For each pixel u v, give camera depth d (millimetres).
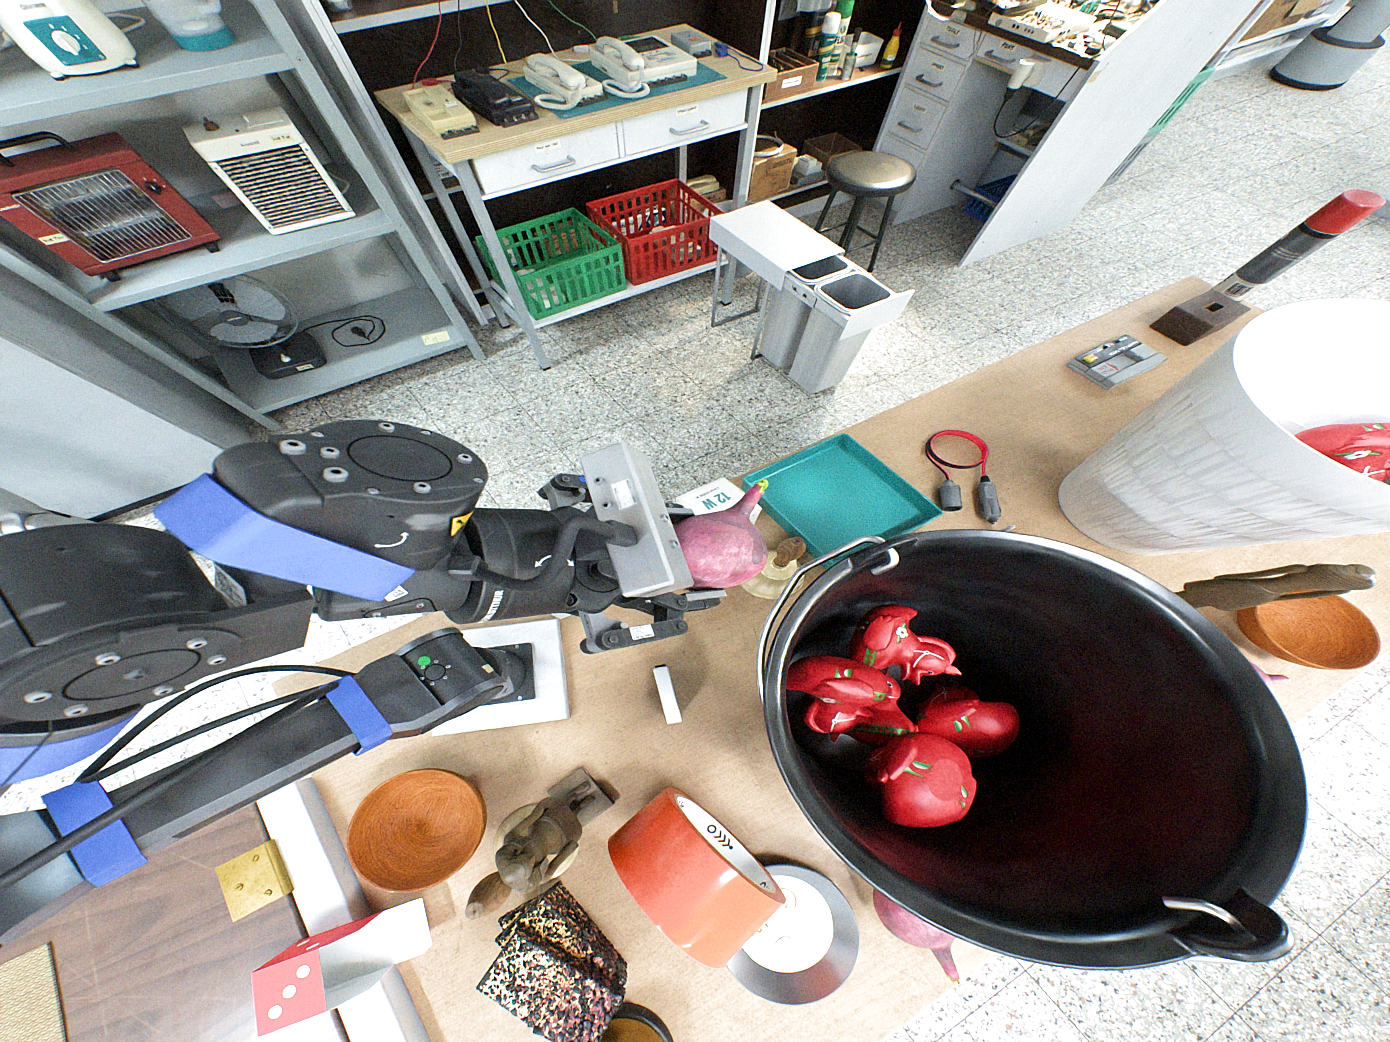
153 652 146
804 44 1765
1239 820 290
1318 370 511
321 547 156
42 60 906
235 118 1135
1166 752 345
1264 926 241
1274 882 263
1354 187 2458
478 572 205
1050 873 315
